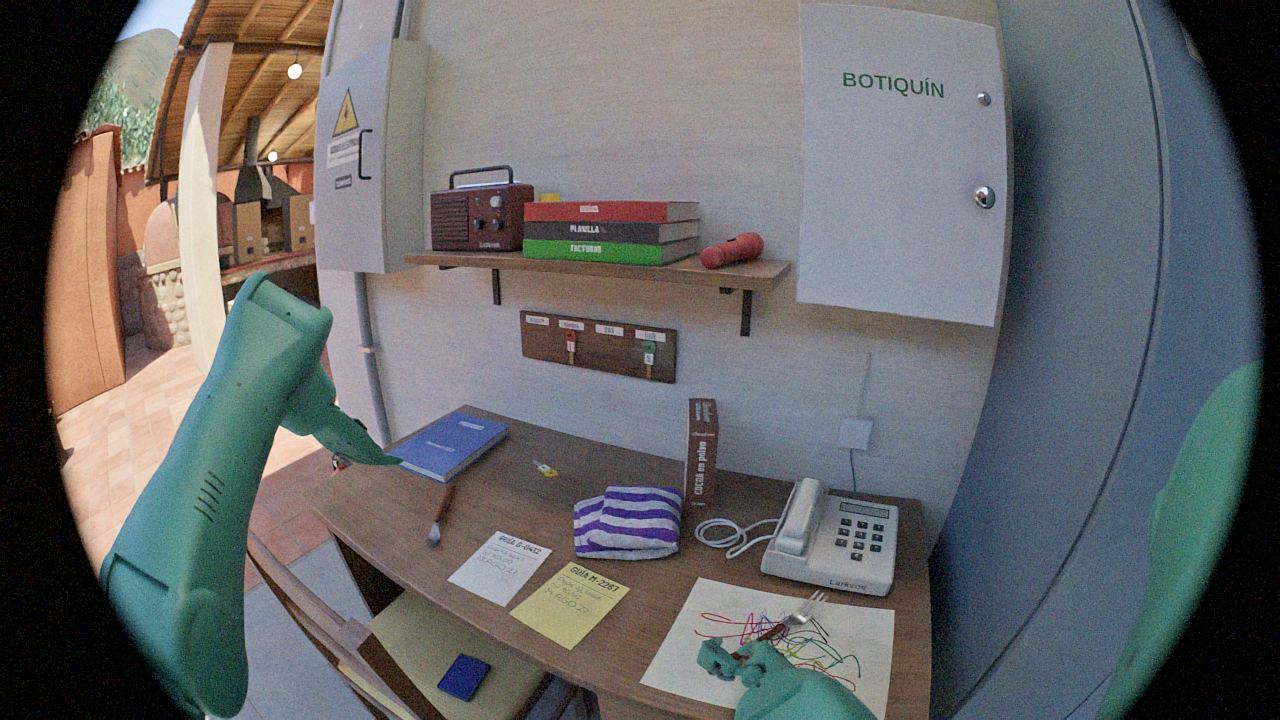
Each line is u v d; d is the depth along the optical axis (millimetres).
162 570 93
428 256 826
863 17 485
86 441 1122
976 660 370
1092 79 255
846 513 685
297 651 864
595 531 659
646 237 650
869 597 541
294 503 1615
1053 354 418
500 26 863
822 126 556
